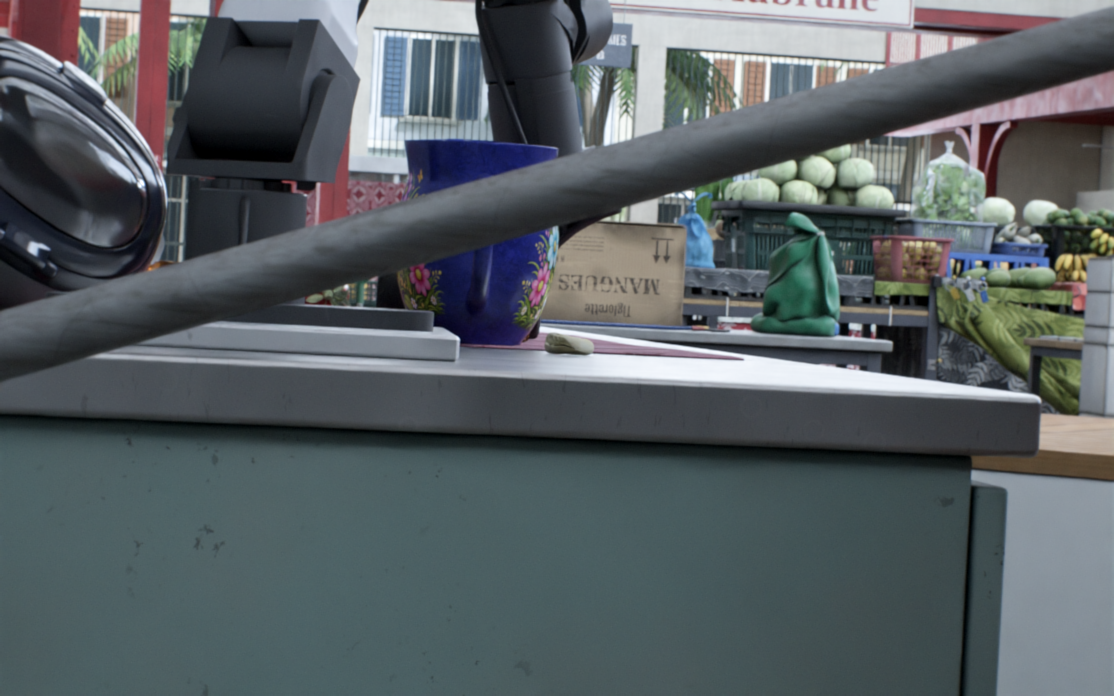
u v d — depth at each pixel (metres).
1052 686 2.503
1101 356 8.637
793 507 1.427
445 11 43.799
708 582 1.420
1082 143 45.662
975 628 1.449
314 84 1.578
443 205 0.729
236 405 1.367
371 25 43.605
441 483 1.395
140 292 0.716
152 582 1.372
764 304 7.226
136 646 1.372
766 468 1.424
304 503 1.384
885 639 1.437
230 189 1.554
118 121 1.757
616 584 1.412
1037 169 45.542
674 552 1.417
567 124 1.932
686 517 1.418
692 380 1.409
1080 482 2.492
